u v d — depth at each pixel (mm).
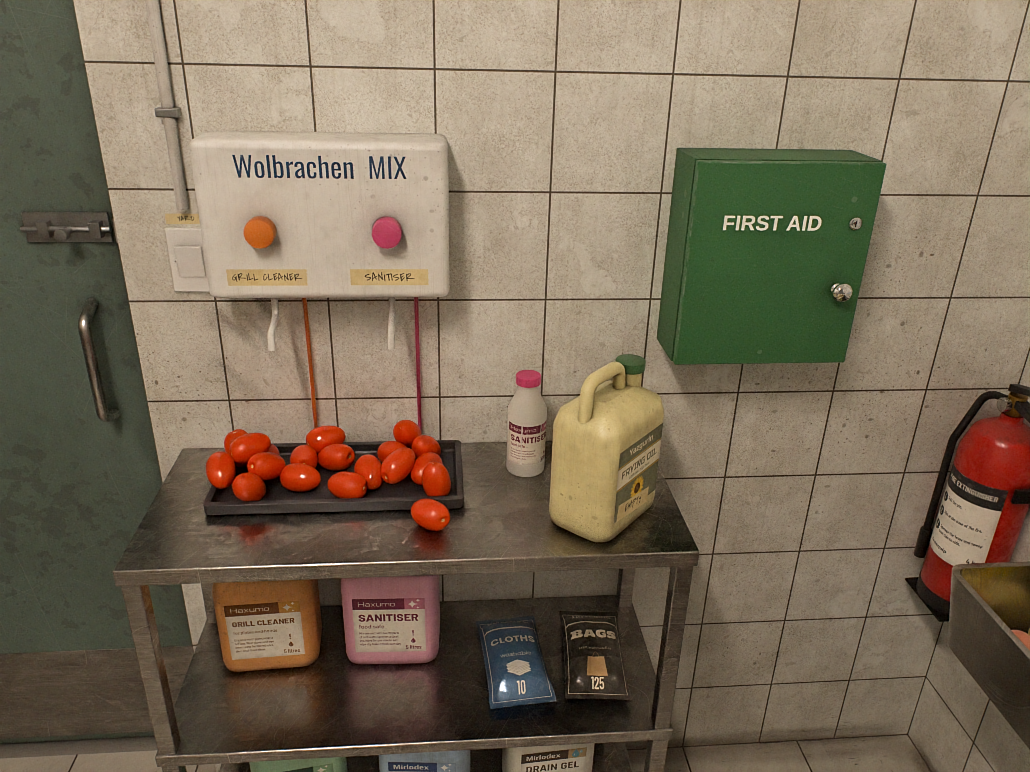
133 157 1346
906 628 1952
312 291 1355
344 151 1265
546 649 1663
